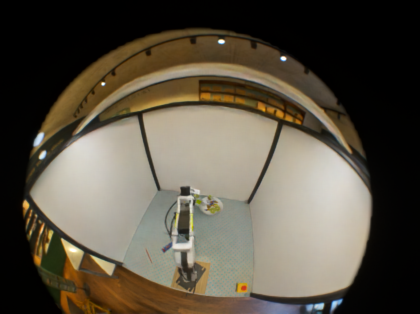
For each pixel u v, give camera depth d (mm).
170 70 60
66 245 446
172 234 343
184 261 319
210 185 983
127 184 646
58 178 117
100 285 802
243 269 607
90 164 299
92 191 350
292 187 378
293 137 311
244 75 58
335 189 105
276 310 611
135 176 721
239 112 441
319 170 181
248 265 624
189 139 669
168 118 549
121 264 561
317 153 173
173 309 850
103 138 323
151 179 973
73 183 215
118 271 1110
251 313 719
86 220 315
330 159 108
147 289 1018
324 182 161
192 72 72
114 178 507
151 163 865
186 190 538
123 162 553
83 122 103
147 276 562
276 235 466
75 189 233
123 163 556
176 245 309
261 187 773
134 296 887
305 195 278
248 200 996
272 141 516
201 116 518
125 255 644
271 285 333
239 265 632
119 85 858
